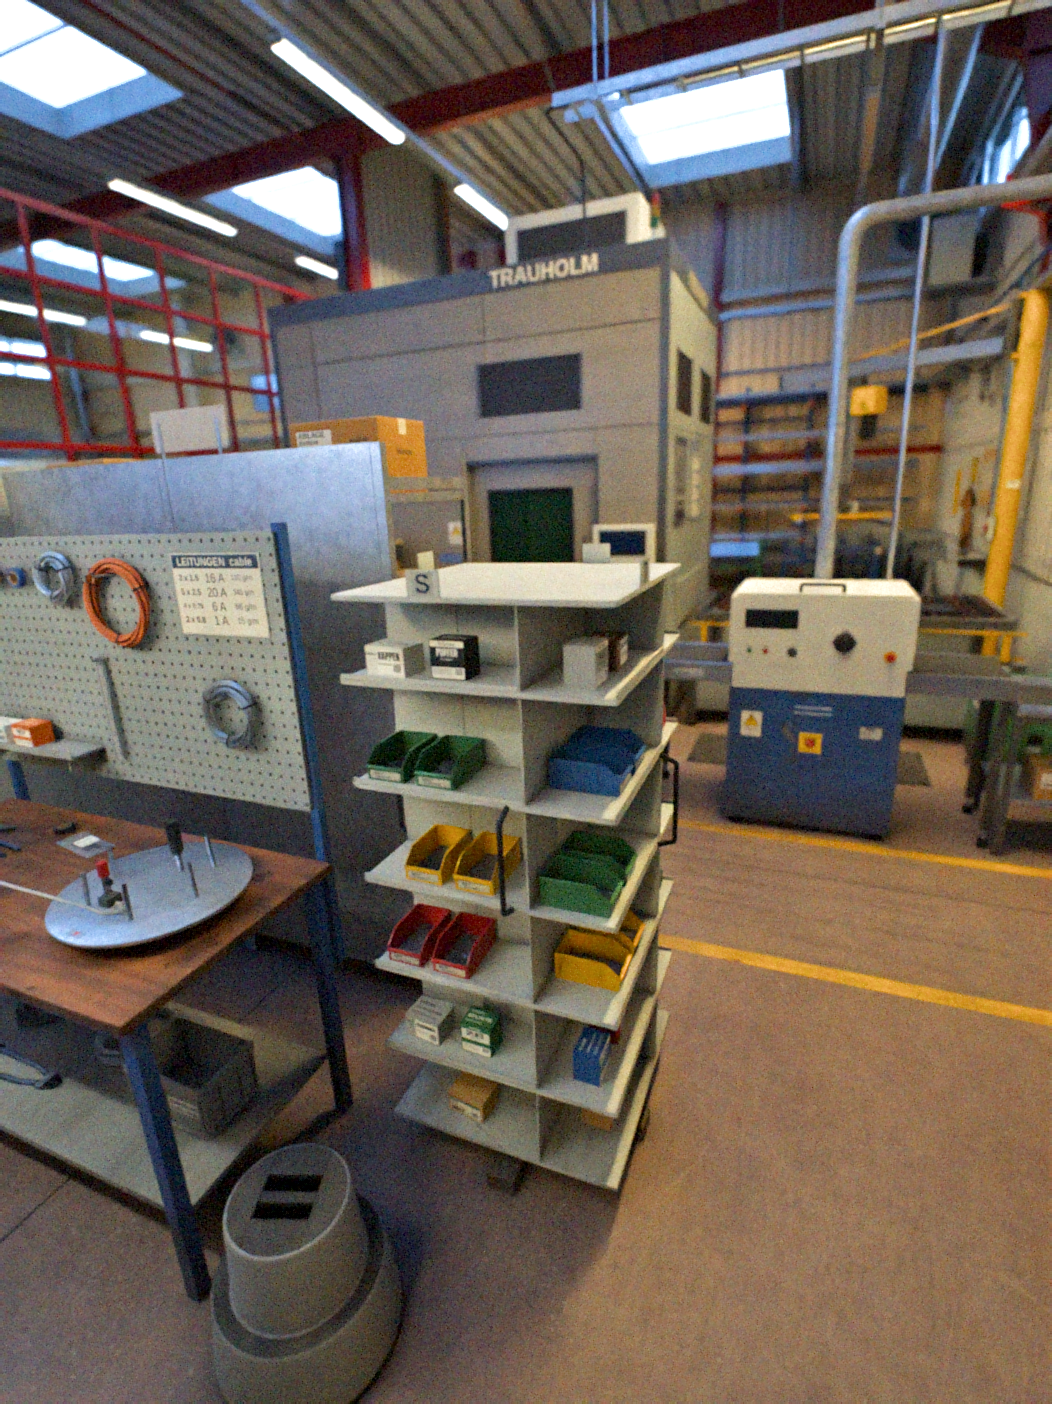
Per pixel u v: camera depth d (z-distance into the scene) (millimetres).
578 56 6917
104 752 2212
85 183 9478
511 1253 1739
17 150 8599
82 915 1663
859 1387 1446
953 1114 2066
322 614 2323
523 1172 1940
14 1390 1493
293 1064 2076
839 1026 2424
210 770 2042
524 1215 1831
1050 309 5767
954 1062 2251
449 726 1778
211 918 1728
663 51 6606
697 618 5391
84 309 15499
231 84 7389
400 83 7600
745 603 3559
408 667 1594
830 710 3545
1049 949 2764
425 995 2083
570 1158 1812
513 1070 1798
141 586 1883
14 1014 2324
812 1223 1779
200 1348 1562
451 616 1685
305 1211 1654
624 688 1412
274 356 5581
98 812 3120
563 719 1702
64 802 3159
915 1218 1778
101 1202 1905
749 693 3680
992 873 3311
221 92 7549
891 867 3401
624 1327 1573
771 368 11223
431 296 4951
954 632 4703
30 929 1709
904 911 3051
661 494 4729
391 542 2164
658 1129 2063
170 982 1500
